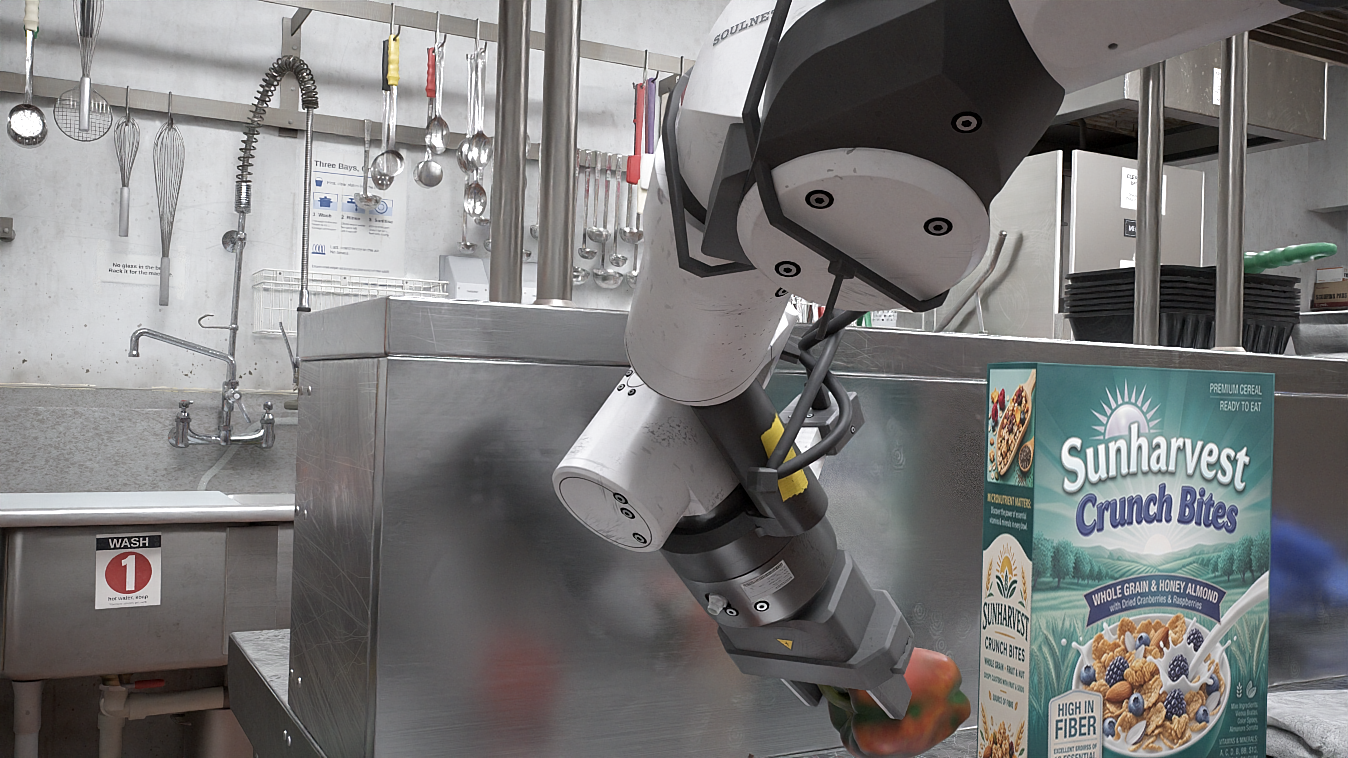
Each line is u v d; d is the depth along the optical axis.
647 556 0.849
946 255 0.366
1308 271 5.439
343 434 0.855
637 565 0.846
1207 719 0.810
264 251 3.265
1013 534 0.779
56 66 3.024
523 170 0.926
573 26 0.835
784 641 0.690
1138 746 0.789
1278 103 3.821
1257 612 0.826
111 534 2.412
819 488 0.606
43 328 3.011
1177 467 0.802
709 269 0.409
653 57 3.518
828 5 0.335
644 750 0.848
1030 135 0.340
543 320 0.811
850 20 0.325
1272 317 1.351
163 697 2.729
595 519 0.602
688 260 0.406
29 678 2.350
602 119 3.750
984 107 0.321
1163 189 3.792
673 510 0.579
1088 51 0.321
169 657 2.465
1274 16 0.309
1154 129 1.264
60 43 3.028
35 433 2.941
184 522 2.444
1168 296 1.286
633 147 3.802
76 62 3.045
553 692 0.815
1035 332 3.681
